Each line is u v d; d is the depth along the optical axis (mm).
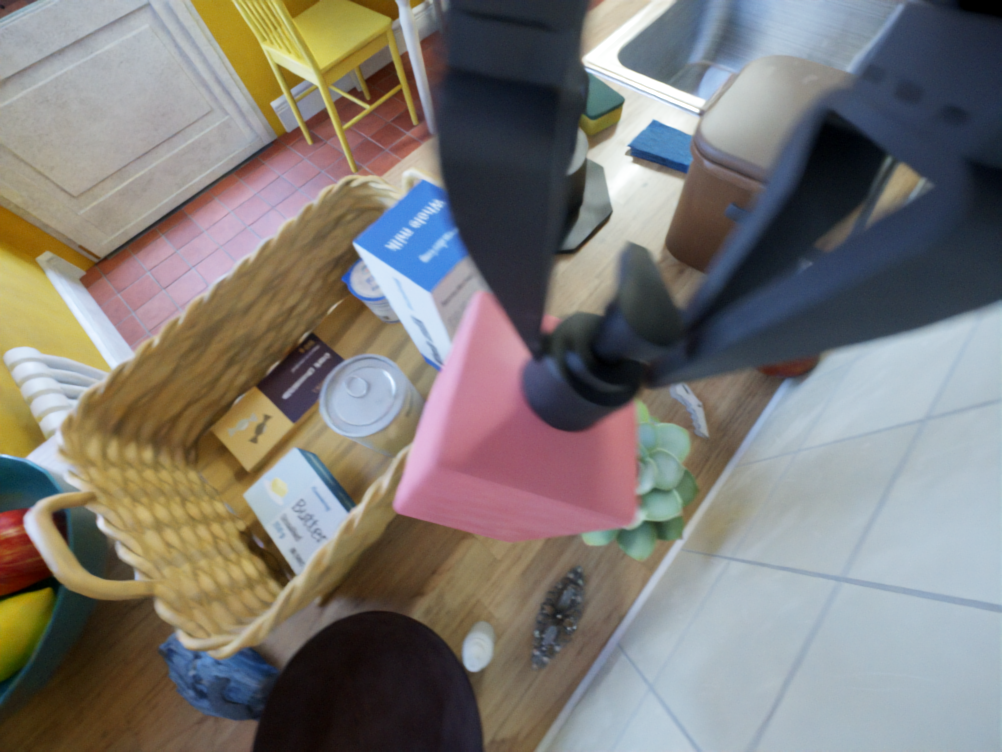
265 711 294
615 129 586
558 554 363
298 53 1560
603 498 128
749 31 806
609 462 132
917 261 51
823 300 62
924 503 163
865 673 135
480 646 292
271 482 366
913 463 183
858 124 65
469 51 50
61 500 269
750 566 238
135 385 352
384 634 335
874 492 192
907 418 209
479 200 60
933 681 117
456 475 119
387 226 259
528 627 342
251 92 1858
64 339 1301
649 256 110
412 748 314
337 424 315
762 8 769
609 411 109
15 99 1357
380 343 463
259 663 336
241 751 324
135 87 1559
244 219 1845
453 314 276
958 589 128
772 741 147
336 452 414
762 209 85
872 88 65
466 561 367
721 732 171
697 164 360
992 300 53
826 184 78
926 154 52
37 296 1396
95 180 1637
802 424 312
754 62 377
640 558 275
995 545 128
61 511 388
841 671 143
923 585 139
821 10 718
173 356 363
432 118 51
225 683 322
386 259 247
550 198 56
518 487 122
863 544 175
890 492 183
